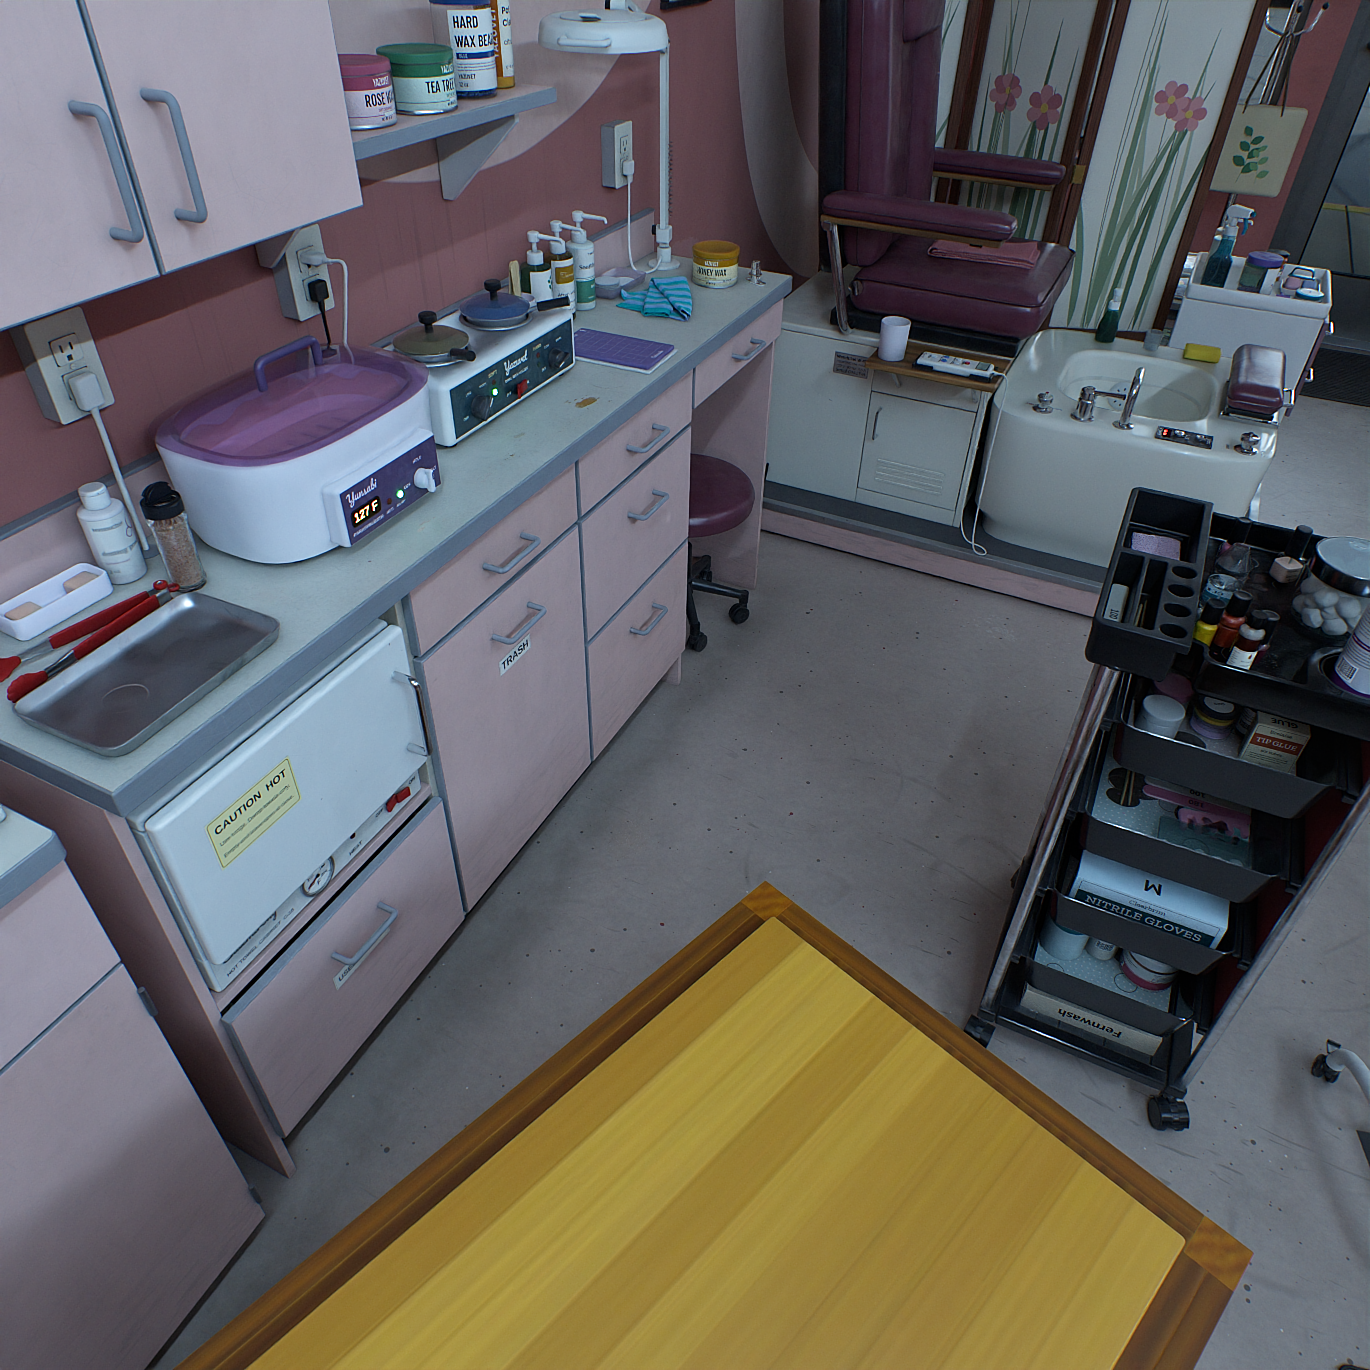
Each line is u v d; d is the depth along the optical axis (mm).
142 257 932
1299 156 4043
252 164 1009
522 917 1920
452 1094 1643
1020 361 2833
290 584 1266
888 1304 709
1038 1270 728
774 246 3097
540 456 1550
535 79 1820
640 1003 910
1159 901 1429
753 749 2297
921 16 2373
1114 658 1201
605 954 1859
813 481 2998
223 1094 1425
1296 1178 1564
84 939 965
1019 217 3075
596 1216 751
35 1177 998
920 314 2604
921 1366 680
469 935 1886
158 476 1331
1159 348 2931
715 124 2505
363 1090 1645
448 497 1445
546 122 1887
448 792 1586
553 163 1945
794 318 2778
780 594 2788
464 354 1484
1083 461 2548
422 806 1611
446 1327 692
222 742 1151
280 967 1332
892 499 2914
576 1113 812
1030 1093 850
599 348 1861
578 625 1829
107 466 1280
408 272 1671
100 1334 1156
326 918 1394
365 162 1516
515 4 1713
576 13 1579
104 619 1176
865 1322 700
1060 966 1659
